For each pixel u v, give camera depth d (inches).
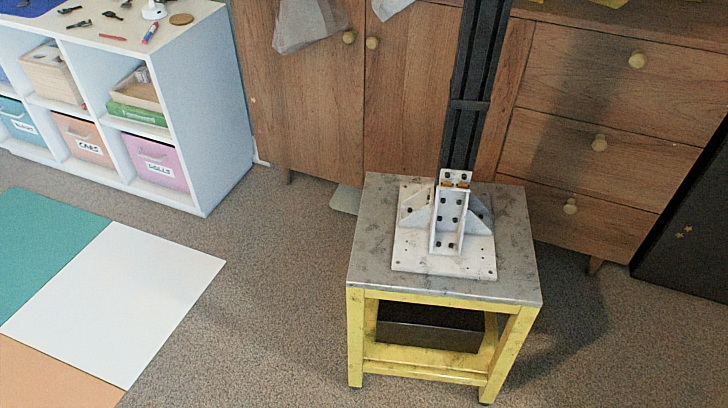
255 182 69.90
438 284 35.21
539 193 51.03
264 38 51.01
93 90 55.78
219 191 65.17
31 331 52.08
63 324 52.76
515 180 51.08
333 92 52.37
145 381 48.60
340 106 53.30
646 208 47.39
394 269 35.98
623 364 50.92
